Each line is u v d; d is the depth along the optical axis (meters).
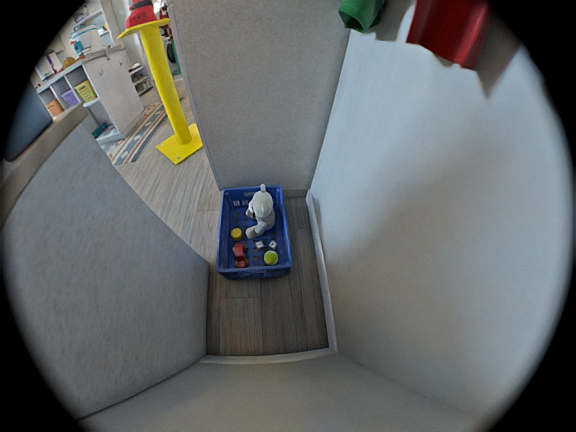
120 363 0.172
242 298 0.697
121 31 1.255
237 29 0.302
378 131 0.312
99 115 1.140
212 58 0.359
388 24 0.190
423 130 0.198
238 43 0.336
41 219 0.091
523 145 0.067
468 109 0.118
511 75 0.056
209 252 0.793
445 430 0.070
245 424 0.166
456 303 0.148
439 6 0.079
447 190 0.172
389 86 0.248
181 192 0.973
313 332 0.642
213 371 0.401
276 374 0.395
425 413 0.113
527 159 0.066
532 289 0.060
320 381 0.320
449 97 0.139
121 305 0.220
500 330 0.082
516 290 0.076
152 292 0.325
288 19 0.293
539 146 0.052
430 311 0.190
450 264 0.166
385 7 0.176
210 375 0.366
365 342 0.365
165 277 0.393
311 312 0.687
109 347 0.163
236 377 0.370
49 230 0.102
